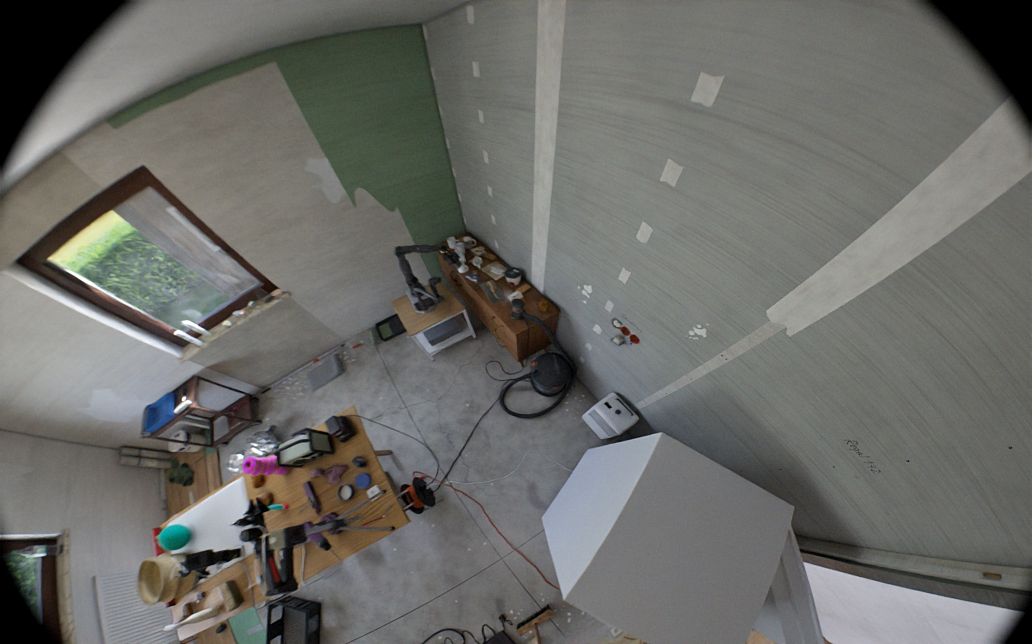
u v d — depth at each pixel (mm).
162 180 653
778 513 647
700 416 1147
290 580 732
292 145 977
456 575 1467
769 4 175
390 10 526
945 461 301
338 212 1474
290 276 1591
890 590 504
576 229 1109
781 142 350
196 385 1431
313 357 2340
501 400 2122
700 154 506
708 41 297
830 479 644
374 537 1007
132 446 1343
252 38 387
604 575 595
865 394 461
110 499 972
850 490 581
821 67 202
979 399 221
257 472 943
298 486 1101
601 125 655
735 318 727
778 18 186
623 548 633
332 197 1367
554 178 994
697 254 712
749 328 701
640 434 1844
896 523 443
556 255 1379
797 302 530
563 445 1967
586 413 1899
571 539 864
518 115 873
